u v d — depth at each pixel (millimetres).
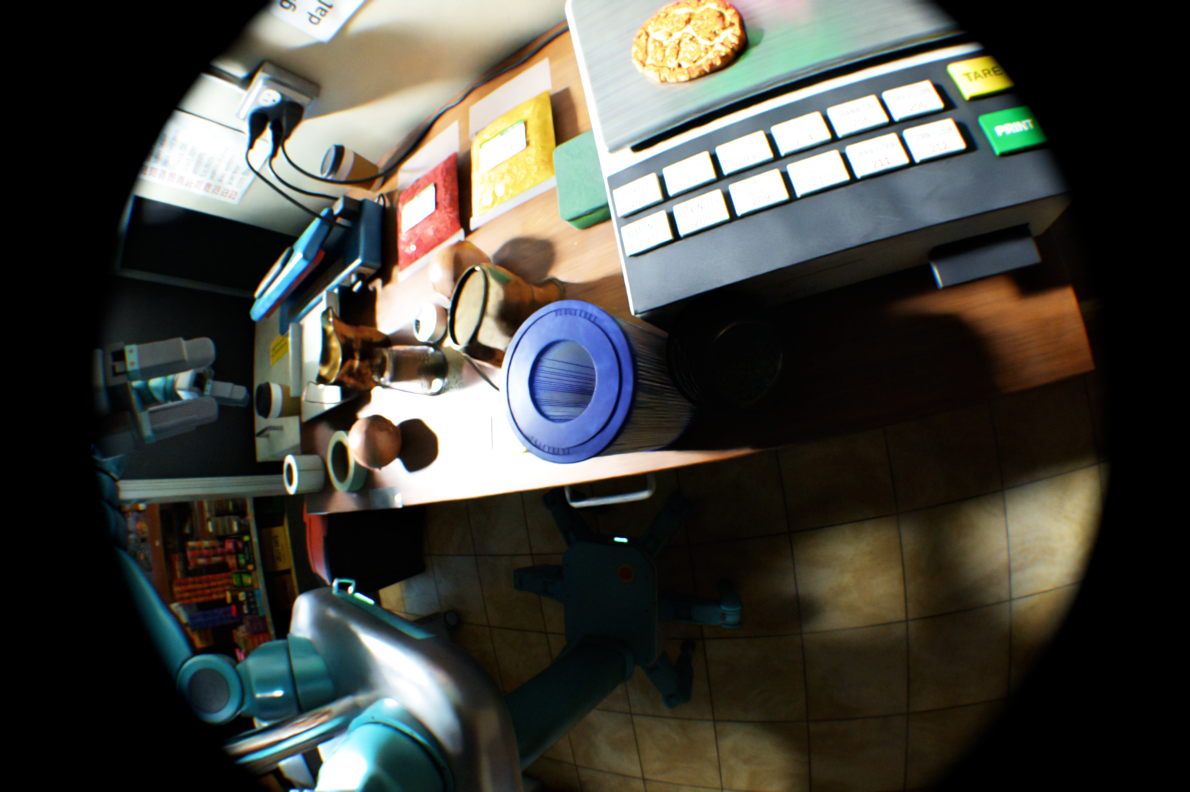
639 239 314
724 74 273
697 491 1293
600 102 326
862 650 1011
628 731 1348
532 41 518
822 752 1019
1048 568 768
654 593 1065
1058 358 232
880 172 233
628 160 332
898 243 239
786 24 248
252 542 2455
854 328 320
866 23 218
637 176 324
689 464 387
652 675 1074
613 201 334
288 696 476
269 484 1013
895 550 999
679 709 1264
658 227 307
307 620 561
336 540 1487
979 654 837
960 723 827
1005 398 871
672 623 1303
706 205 289
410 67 515
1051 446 795
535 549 1578
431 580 1872
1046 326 238
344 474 662
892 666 961
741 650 1187
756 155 272
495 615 1668
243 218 704
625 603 1097
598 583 1139
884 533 1019
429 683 420
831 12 230
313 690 497
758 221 277
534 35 512
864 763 948
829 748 1011
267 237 835
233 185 606
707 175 289
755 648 1166
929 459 972
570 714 819
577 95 469
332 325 514
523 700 815
